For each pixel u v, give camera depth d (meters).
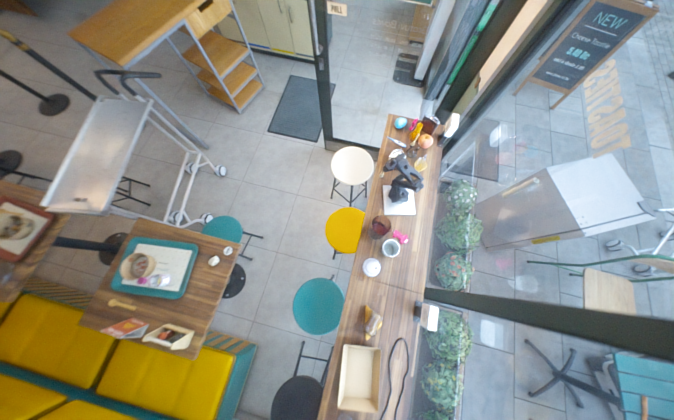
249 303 1.850
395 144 1.256
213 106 2.484
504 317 0.632
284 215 2.096
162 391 1.280
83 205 1.157
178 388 1.287
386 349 0.935
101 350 1.338
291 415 1.093
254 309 1.836
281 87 2.587
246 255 1.974
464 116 1.253
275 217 2.089
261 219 2.080
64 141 2.311
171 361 1.338
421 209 1.135
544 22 0.750
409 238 1.087
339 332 0.952
